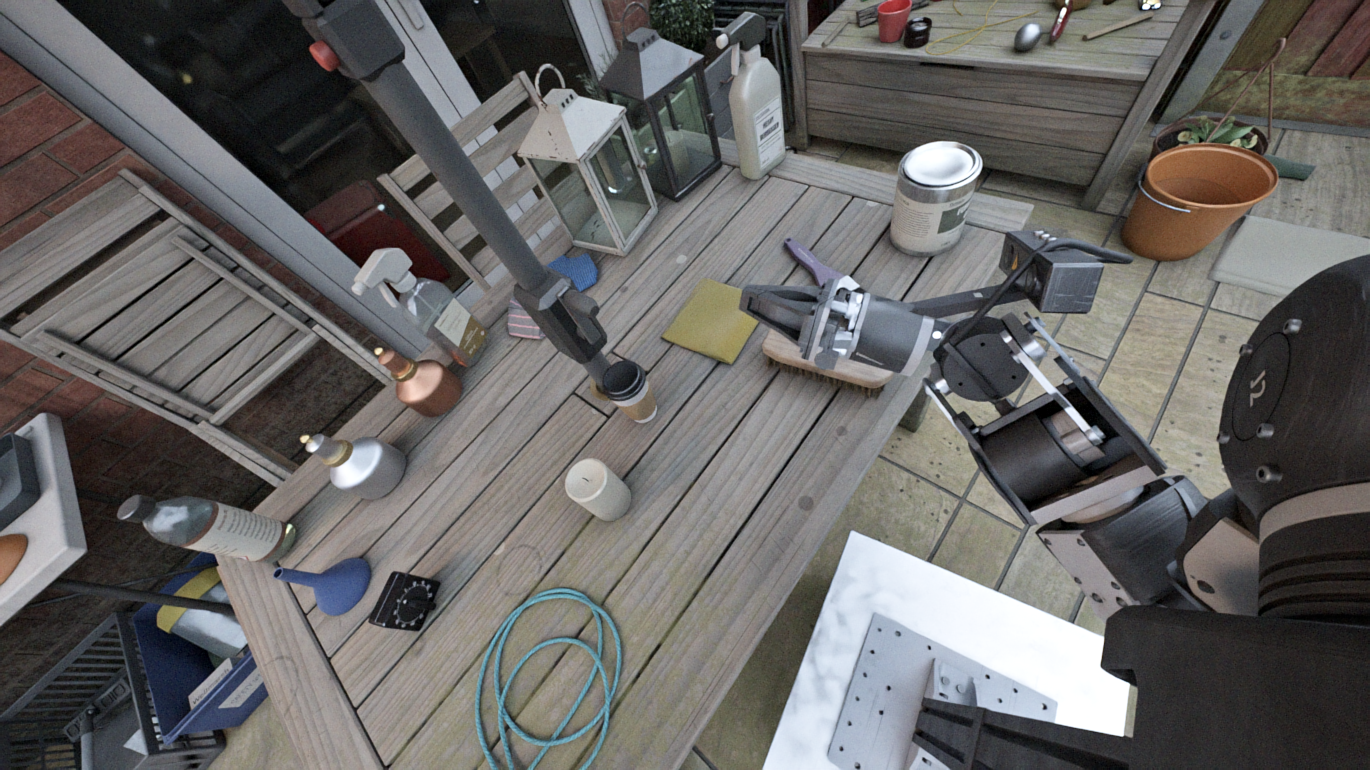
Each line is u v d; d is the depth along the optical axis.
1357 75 1.447
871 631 0.743
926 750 0.567
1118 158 1.468
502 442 0.794
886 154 2.037
